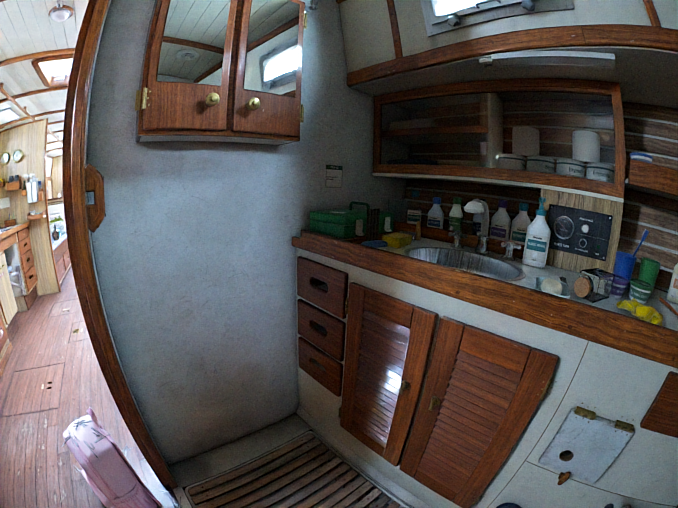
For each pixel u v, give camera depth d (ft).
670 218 1.322
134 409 1.982
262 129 2.299
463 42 1.998
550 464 1.206
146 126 1.671
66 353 4.331
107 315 2.059
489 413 1.665
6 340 3.463
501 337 1.597
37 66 2.725
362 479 2.746
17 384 2.851
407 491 2.409
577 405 1.160
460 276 1.772
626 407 0.861
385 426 2.502
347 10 2.862
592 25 0.949
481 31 1.817
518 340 1.524
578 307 1.161
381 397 2.513
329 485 2.944
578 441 1.071
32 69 2.769
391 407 2.442
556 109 2.376
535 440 1.376
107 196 1.907
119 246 2.061
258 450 3.153
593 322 1.084
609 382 0.997
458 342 1.832
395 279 2.283
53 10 1.588
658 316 0.849
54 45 2.475
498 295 1.571
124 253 2.102
